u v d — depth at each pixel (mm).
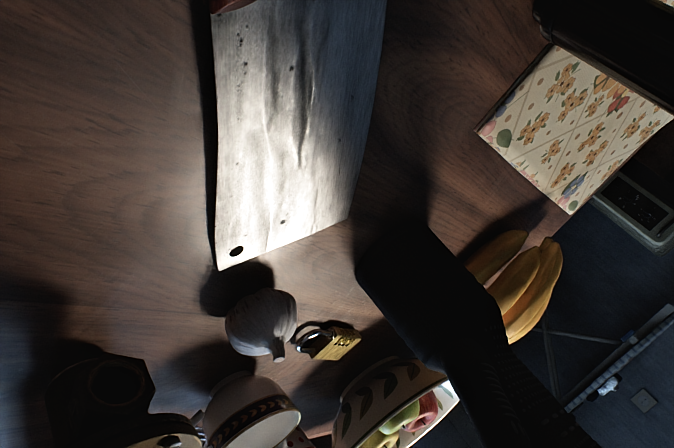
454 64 351
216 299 378
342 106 305
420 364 650
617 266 2682
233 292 385
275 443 489
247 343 371
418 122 373
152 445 285
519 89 414
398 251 444
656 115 632
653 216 2153
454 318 405
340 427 630
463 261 613
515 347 2882
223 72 240
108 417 282
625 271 2657
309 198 352
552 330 2578
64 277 283
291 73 264
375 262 451
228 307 395
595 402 2606
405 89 340
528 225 658
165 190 282
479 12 330
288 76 264
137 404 289
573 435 374
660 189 2503
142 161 261
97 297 308
